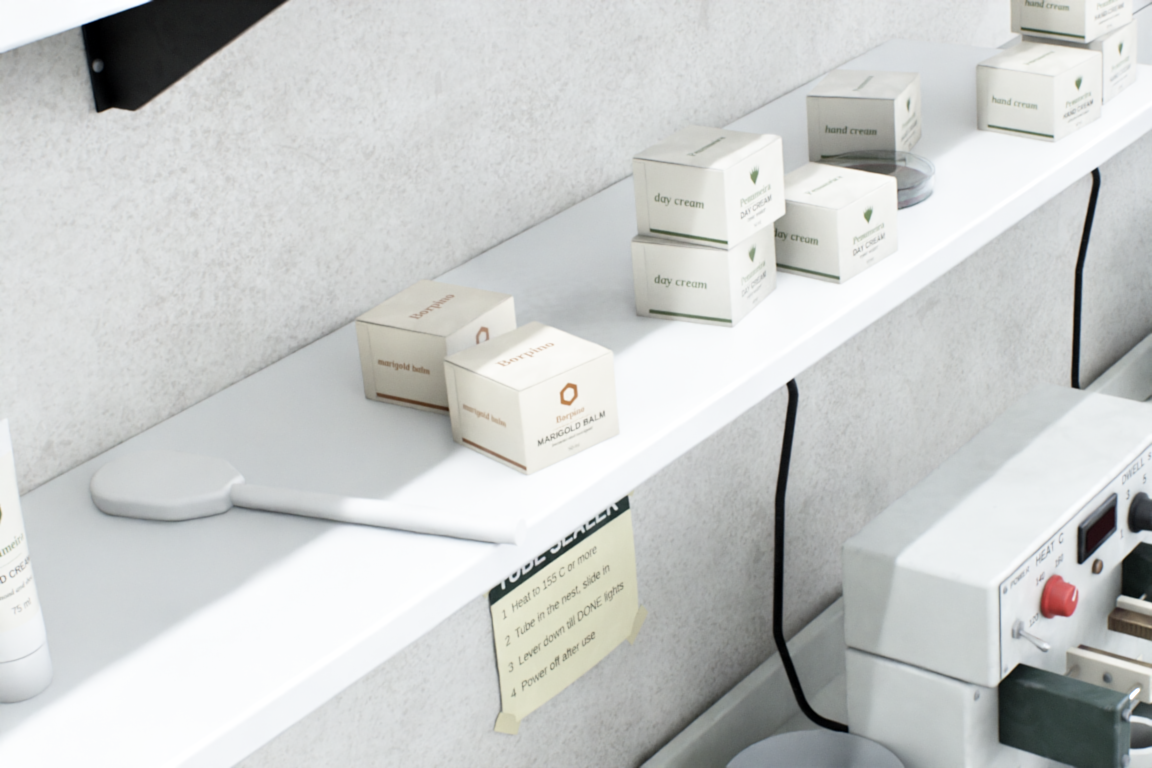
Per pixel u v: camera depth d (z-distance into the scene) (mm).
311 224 1368
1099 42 1648
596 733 1724
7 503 999
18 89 1172
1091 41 1652
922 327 2032
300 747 1449
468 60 1458
